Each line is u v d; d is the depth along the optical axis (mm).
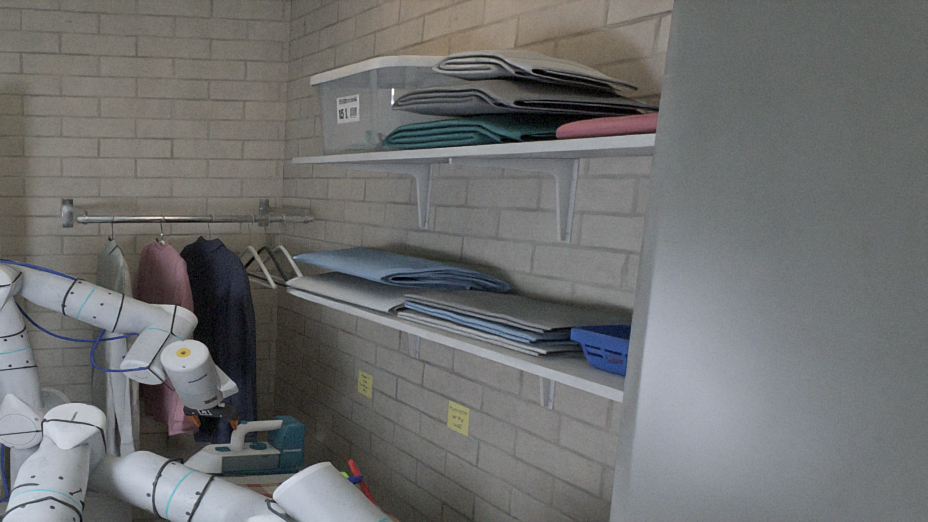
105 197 2684
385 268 1661
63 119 2614
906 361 135
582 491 1520
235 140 2737
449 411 1906
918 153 133
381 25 2151
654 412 182
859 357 142
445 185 1895
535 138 1271
